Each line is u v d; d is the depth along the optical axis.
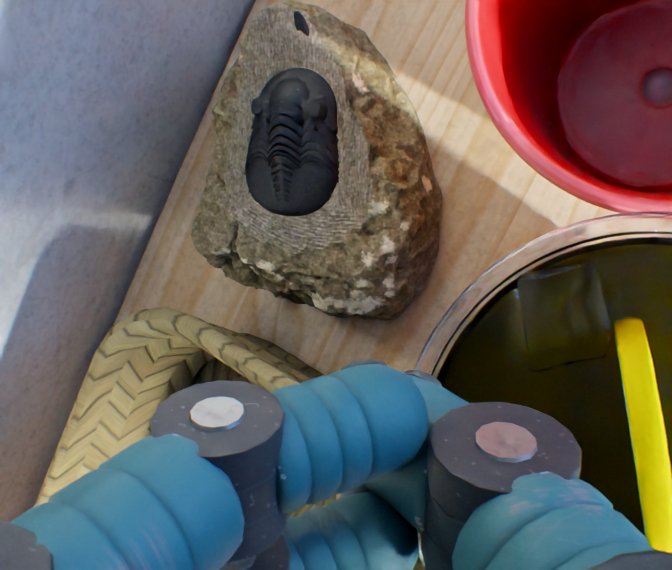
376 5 0.295
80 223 0.295
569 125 0.258
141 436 0.293
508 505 0.083
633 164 0.250
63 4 0.235
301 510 0.294
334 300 0.268
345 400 0.088
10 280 0.275
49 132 0.257
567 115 0.258
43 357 0.314
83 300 0.321
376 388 0.090
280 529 0.086
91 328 0.336
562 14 0.241
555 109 0.258
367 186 0.255
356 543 0.097
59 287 0.302
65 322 0.317
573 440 0.094
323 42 0.259
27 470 0.343
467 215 0.280
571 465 0.089
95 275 0.320
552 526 0.078
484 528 0.083
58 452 0.262
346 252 0.261
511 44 0.208
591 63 0.255
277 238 0.267
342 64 0.260
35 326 0.300
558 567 0.074
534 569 0.075
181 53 0.299
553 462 0.089
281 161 0.253
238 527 0.076
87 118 0.270
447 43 0.284
